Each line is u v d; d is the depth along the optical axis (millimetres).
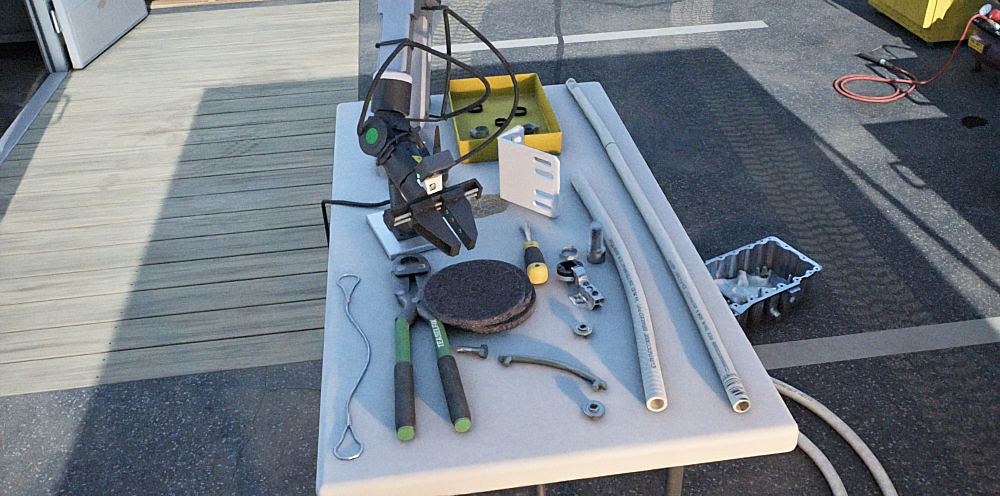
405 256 1413
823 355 2406
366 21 4800
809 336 2475
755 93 3860
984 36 3783
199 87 4100
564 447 1079
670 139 3515
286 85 4089
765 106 3746
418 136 1200
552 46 4405
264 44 4549
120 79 4210
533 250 1394
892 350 2414
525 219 1524
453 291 1291
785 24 4571
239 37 4648
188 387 2374
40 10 4145
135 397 2347
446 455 1073
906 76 3967
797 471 2067
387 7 1301
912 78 3946
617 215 1526
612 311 1301
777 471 2069
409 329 1280
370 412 1139
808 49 4272
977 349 2408
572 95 1955
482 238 1478
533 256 1376
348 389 1177
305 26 4761
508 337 1258
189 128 3731
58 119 3847
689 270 1383
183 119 3809
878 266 2747
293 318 2613
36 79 4241
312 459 2144
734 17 4682
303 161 3449
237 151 3538
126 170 3430
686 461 1095
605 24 4650
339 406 1150
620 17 4734
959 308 2560
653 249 1435
